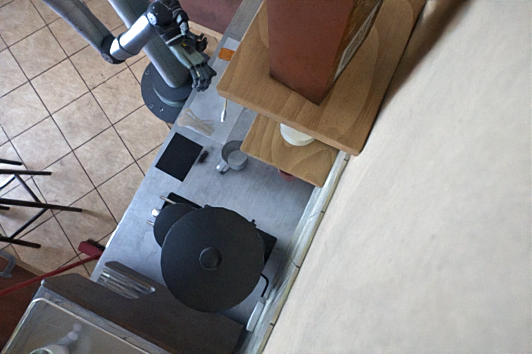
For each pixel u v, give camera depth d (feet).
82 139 6.994
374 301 0.525
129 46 3.521
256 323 2.808
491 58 0.506
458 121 0.522
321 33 1.016
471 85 0.536
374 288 0.552
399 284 0.463
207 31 7.325
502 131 0.378
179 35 3.184
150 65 7.141
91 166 6.885
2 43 7.402
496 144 0.378
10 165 6.887
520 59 0.414
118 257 3.672
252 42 1.557
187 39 3.804
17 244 6.028
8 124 7.053
